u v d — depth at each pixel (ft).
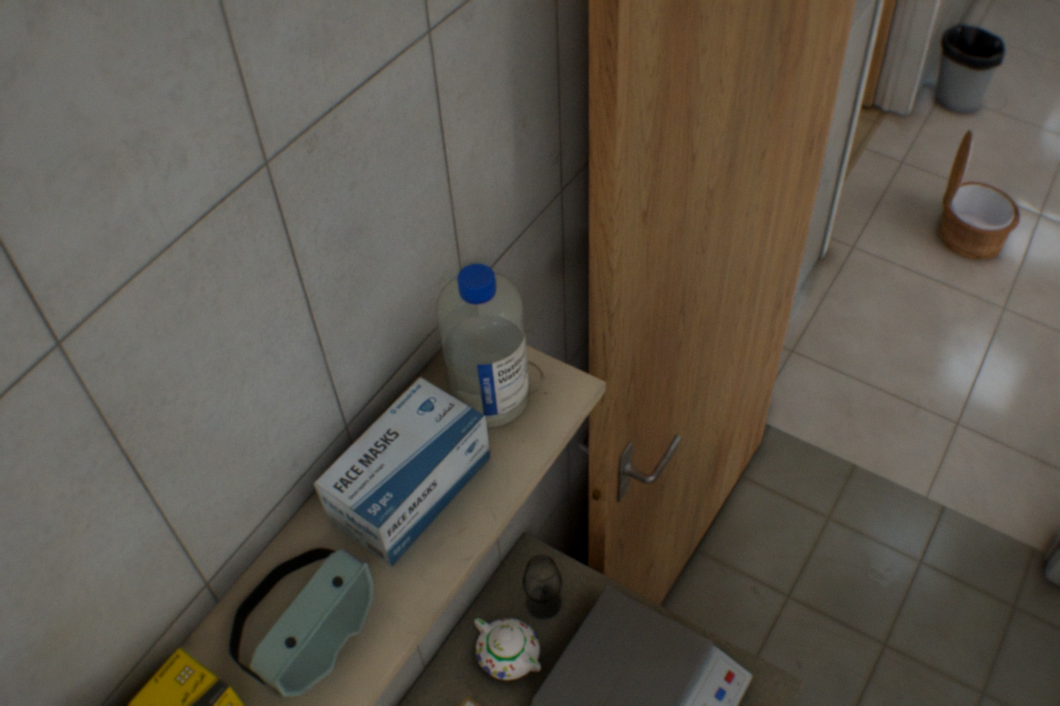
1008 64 14.498
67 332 2.468
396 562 3.673
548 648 5.806
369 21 3.012
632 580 7.607
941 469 9.923
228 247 2.887
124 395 2.747
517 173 4.288
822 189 10.375
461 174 3.884
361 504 3.507
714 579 9.245
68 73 2.149
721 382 7.395
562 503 6.792
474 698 5.624
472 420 3.726
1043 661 8.574
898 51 12.959
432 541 3.725
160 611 3.294
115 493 2.871
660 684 5.368
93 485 2.774
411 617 3.531
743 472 9.982
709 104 4.683
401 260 3.761
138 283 2.624
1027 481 9.792
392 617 3.533
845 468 9.972
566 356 5.715
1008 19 15.342
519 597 6.020
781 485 9.871
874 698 8.450
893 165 12.959
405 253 3.765
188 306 2.838
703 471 8.209
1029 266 11.725
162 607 3.295
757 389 8.786
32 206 2.215
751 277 6.851
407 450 3.648
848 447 10.132
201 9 2.415
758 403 9.122
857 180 12.772
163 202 2.585
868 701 8.436
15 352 2.341
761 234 6.598
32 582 2.694
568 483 6.726
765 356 8.476
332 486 3.557
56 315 2.413
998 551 9.305
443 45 3.411
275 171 2.931
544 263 4.923
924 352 10.903
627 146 4.049
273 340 3.265
